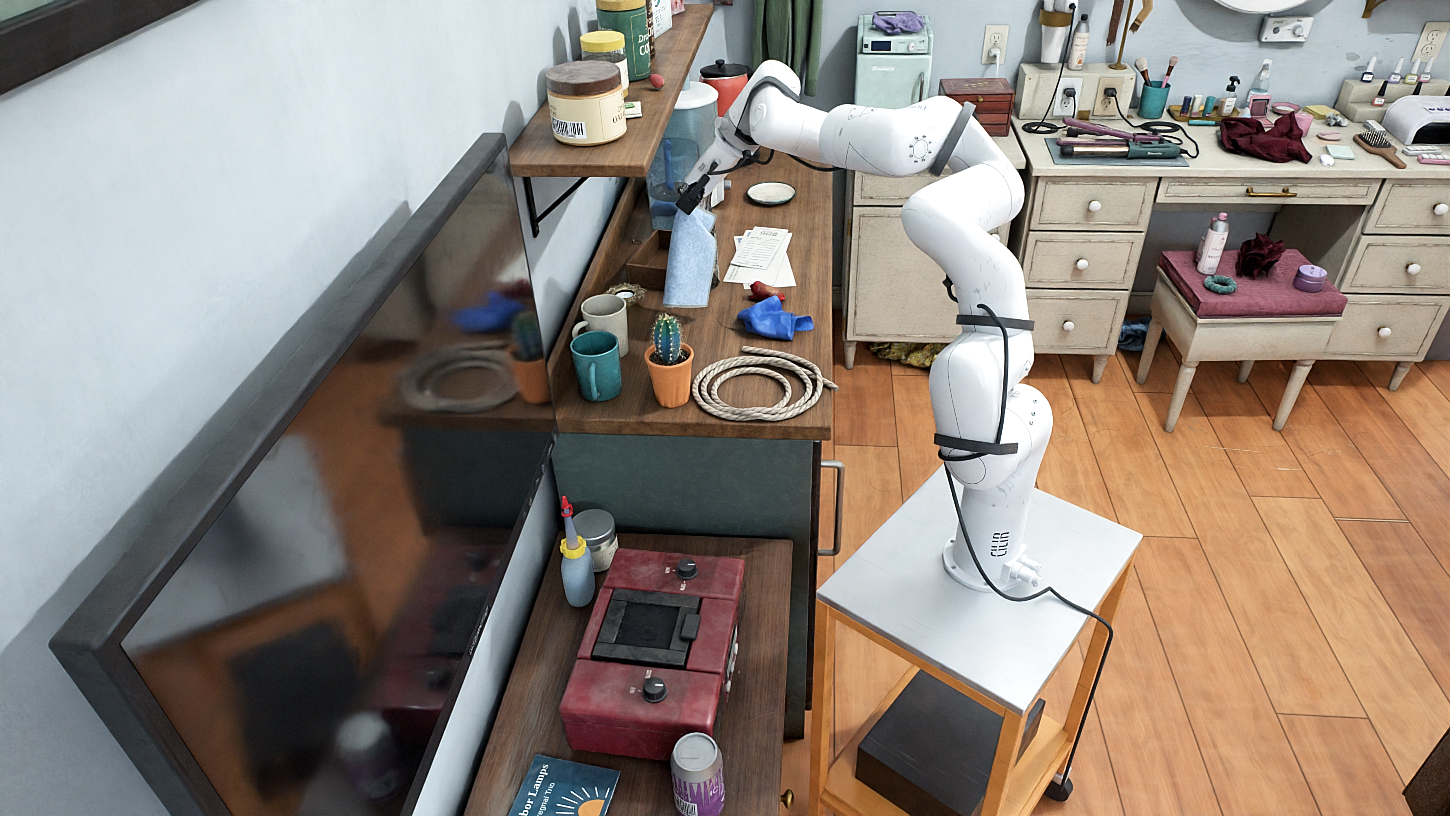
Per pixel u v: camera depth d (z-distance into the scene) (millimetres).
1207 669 2126
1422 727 1990
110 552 624
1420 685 2075
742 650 1433
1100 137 2740
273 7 790
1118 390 3009
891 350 3148
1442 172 2487
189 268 694
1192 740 1980
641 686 1258
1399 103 2691
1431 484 2606
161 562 509
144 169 645
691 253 1665
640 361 1658
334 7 889
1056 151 2651
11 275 541
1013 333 1160
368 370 734
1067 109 2841
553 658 1431
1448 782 1630
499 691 1424
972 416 1143
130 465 640
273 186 798
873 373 3126
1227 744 1970
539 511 1607
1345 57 2816
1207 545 2441
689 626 1324
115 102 617
